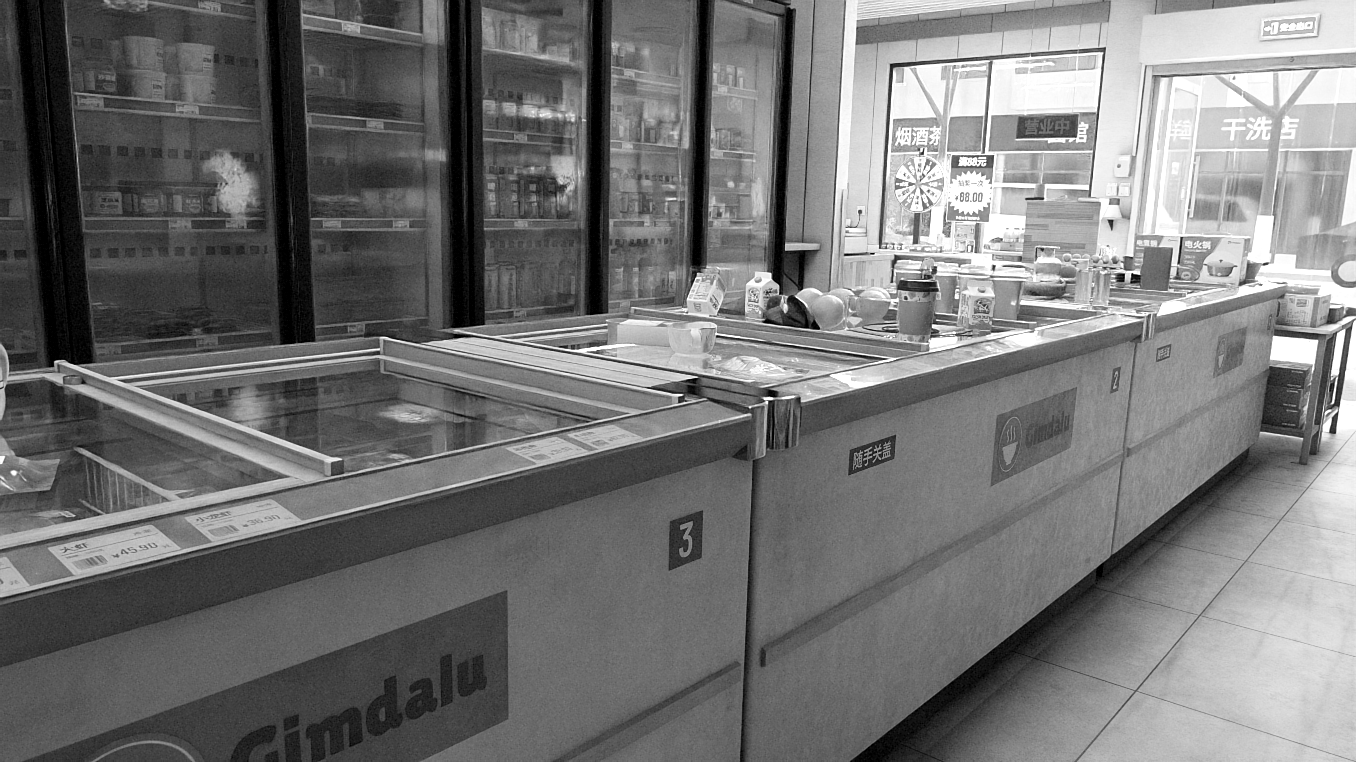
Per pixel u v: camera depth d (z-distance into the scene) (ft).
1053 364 7.651
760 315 7.963
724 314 8.938
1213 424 12.327
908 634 6.342
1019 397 7.209
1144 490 10.257
